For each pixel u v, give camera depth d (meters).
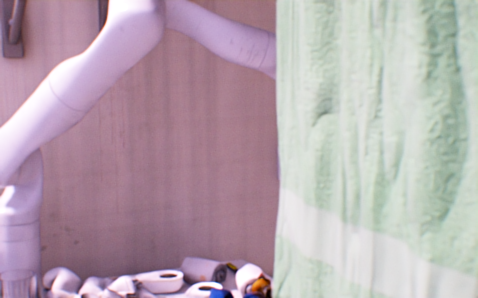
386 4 0.548
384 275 0.575
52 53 1.807
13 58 1.776
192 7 1.440
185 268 1.775
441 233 0.518
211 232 2.022
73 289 1.624
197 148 1.975
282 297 0.733
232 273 1.863
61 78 1.455
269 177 2.065
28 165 1.605
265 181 2.062
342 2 0.608
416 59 0.511
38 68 1.800
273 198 2.078
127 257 1.943
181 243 1.994
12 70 1.779
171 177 1.959
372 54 0.565
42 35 1.793
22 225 1.612
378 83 0.562
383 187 0.567
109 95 1.871
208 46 1.456
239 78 1.994
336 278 0.634
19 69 1.784
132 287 1.564
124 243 1.935
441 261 0.520
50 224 1.859
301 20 0.644
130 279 1.571
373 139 0.571
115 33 1.372
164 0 1.426
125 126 1.896
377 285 0.581
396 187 0.558
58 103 1.471
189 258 1.790
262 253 2.088
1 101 1.779
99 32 1.839
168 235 1.977
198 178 1.988
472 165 0.499
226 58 1.457
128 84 1.885
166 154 1.946
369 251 0.584
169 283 1.726
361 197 0.588
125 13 1.353
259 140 2.039
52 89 1.468
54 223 1.862
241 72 1.994
